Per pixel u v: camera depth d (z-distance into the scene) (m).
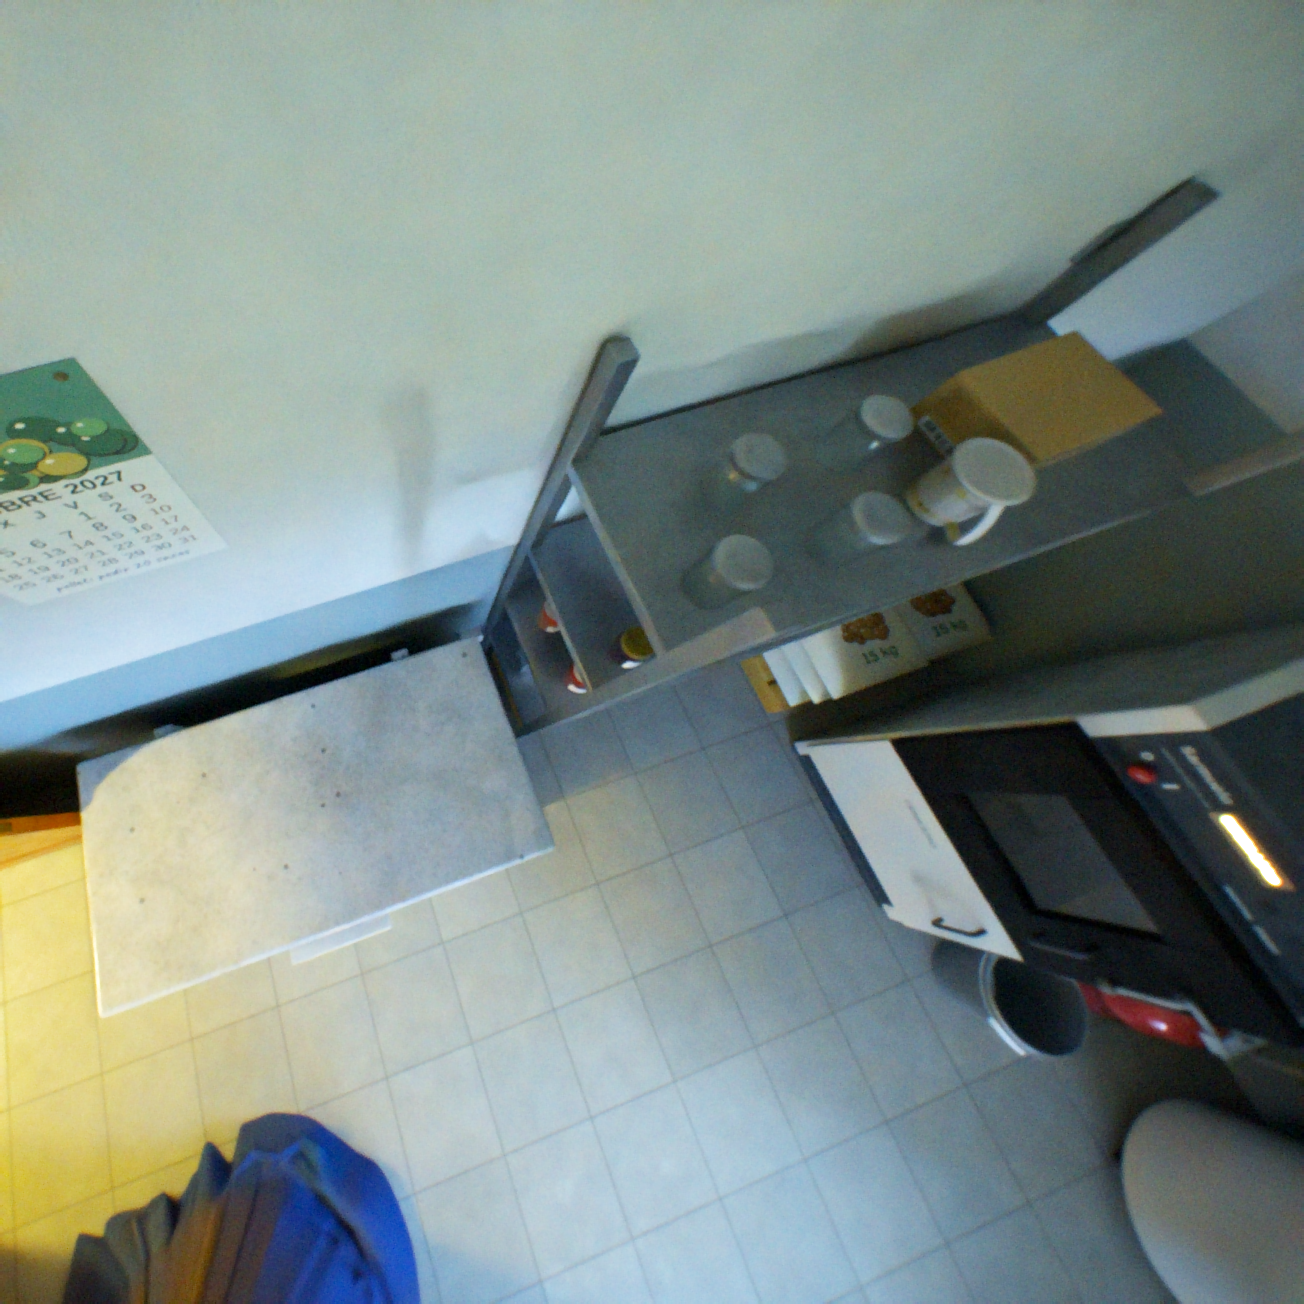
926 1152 1.792
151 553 0.809
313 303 0.506
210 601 1.037
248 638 1.299
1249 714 1.060
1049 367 0.821
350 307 0.523
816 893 2.060
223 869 1.355
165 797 1.416
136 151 0.357
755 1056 1.885
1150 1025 1.689
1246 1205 1.487
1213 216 0.910
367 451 0.751
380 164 0.413
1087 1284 1.679
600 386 0.725
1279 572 1.454
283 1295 1.486
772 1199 1.754
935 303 0.879
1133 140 0.667
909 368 0.946
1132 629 1.770
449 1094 1.855
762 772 2.214
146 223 0.398
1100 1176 1.768
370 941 2.015
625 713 2.301
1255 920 1.063
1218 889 1.101
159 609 0.998
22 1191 1.775
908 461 0.879
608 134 0.448
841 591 0.801
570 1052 1.893
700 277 0.643
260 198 0.408
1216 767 1.052
